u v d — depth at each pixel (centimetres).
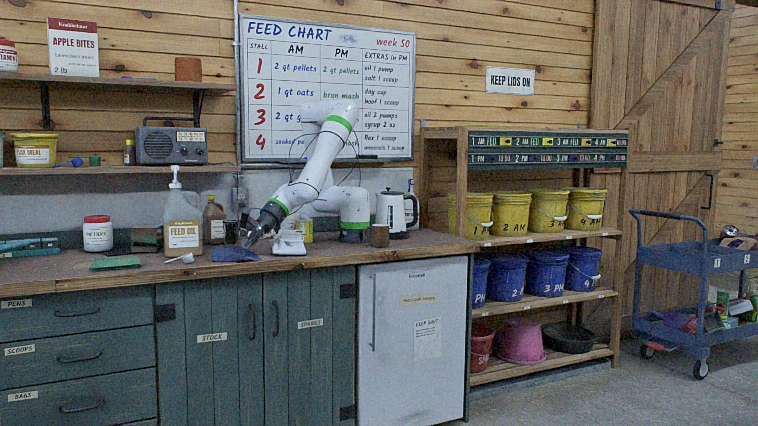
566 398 320.9
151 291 214.2
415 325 268.7
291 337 241.5
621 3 376.7
